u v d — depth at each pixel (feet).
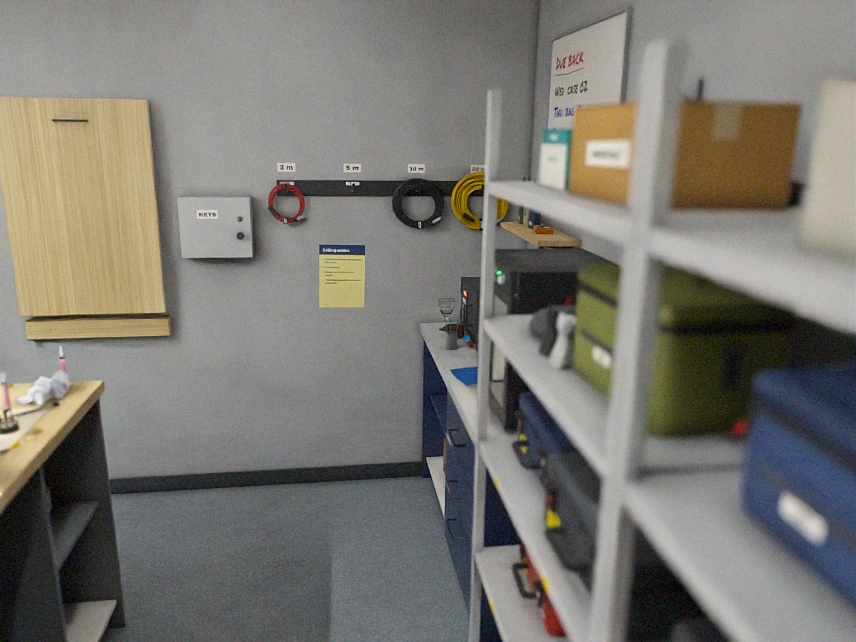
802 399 2.525
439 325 10.553
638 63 6.702
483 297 5.916
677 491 3.083
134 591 8.452
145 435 10.559
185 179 9.660
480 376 6.109
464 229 10.447
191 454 10.751
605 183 3.981
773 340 3.569
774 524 2.622
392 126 9.888
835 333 4.174
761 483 2.696
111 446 10.525
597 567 3.468
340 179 9.977
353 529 9.848
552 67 9.114
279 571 8.880
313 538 9.614
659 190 2.799
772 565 2.557
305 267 10.240
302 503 10.519
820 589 2.425
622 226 3.104
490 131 5.548
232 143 9.626
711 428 3.642
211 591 8.474
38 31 8.911
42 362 10.035
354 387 10.859
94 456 7.248
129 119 9.132
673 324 3.447
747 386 3.602
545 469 5.198
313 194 9.960
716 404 3.585
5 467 5.246
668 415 3.567
